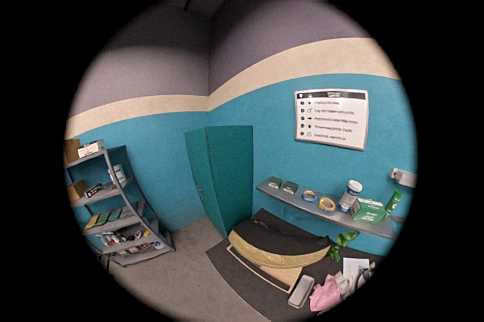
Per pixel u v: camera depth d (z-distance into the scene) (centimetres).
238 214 88.5
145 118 72.3
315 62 25.9
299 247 24.8
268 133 67.9
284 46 32.5
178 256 70.7
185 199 131.3
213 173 58.4
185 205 132.0
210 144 53.1
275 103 56.3
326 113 33.5
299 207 38.5
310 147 46.6
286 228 61.3
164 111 88.3
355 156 25.7
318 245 21.5
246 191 89.1
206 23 58.8
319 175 44.7
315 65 26.9
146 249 52.6
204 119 133.0
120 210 42.7
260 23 29.5
